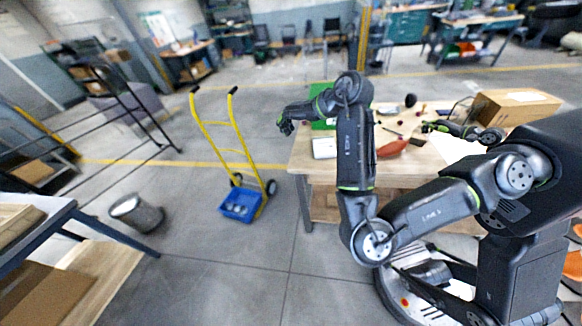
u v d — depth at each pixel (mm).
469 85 3233
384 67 3984
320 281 1341
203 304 1321
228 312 1270
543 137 356
